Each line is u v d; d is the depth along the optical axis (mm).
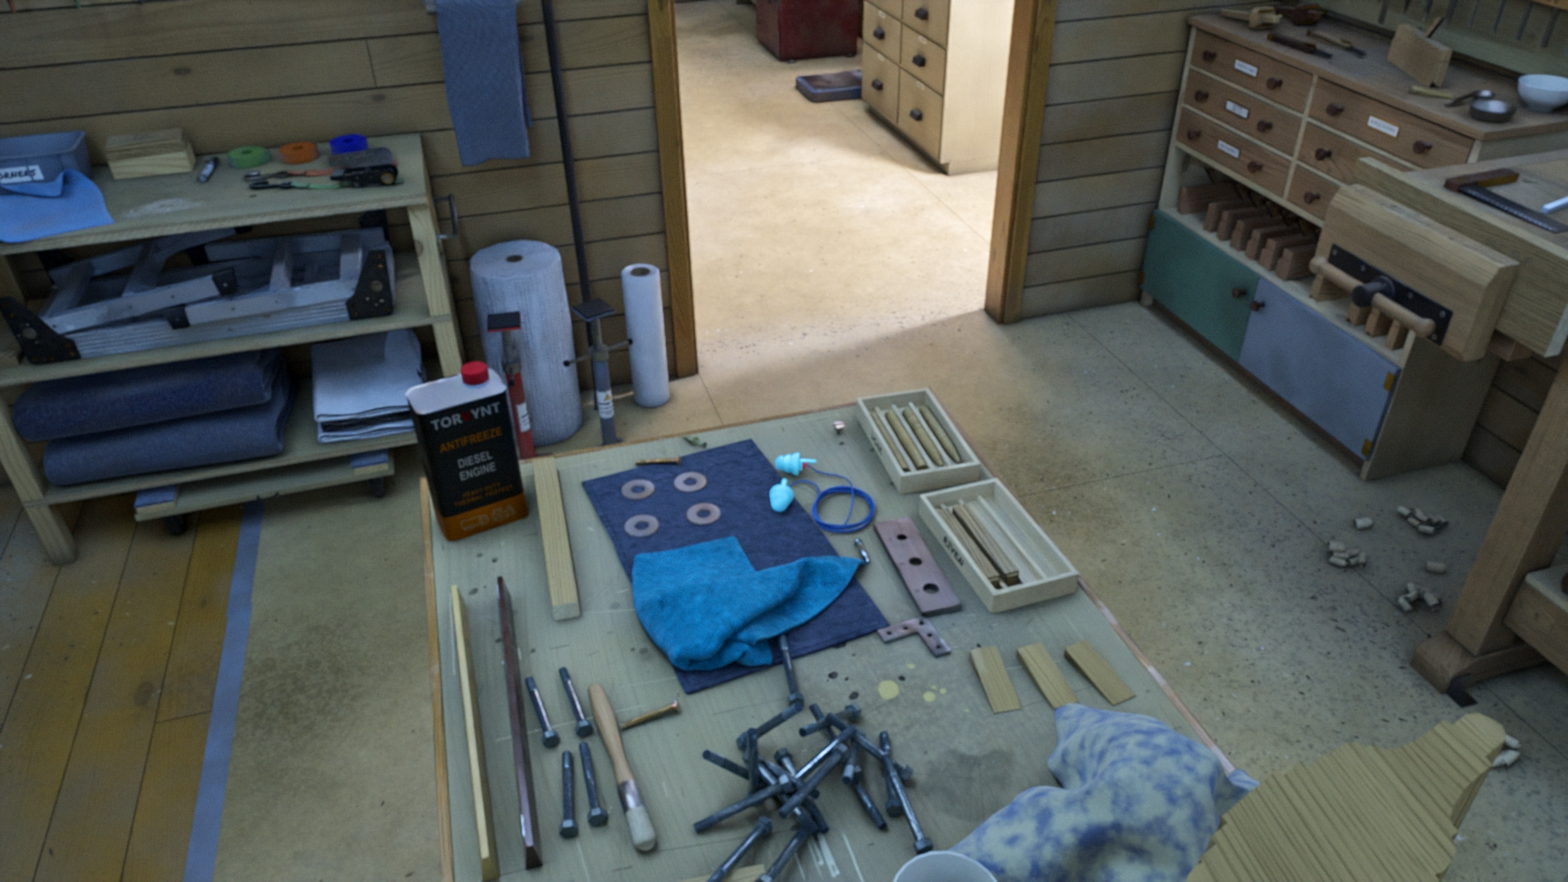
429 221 2426
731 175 4648
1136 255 3543
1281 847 734
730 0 7284
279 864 1931
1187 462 2885
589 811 1034
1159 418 3059
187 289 2366
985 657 1192
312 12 2497
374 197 2351
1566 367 1882
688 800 1059
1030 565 1320
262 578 2561
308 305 2487
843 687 1175
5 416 2395
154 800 2048
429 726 2184
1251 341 3101
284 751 2138
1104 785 951
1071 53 3095
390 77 2617
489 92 2579
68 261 2574
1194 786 938
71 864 1937
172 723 2201
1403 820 690
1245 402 3120
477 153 2636
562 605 1258
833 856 1005
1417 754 701
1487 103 2381
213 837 1978
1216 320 3234
